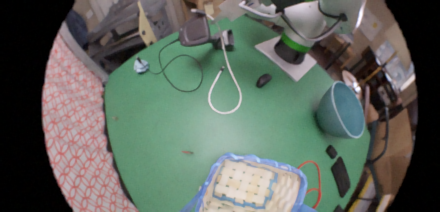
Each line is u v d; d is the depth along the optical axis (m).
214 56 0.405
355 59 1.473
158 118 0.296
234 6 0.146
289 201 0.155
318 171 0.246
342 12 0.087
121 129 0.270
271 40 0.455
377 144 0.277
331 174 0.240
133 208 0.168
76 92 0.154
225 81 0.358
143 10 0.390
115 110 0.295
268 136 0.291
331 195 0.209
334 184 0.225
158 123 0.290
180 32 0.246
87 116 0.189
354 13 0.069
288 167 0.152
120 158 0.233
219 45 0.393
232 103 0.327
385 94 0.850
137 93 0.327
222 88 0.346
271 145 0.281
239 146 0.278
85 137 0.153
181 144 0.272
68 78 0.107
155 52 0.416
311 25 0.234
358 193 0.698
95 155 0.160
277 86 0.361
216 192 0.223
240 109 0.320
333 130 0.222
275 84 0.364
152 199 0.201
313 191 0.224
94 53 0.409
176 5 0.976
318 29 0.238
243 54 0.417
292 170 0.151
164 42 0.448
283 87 0.361
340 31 0.140
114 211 0.105
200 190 0.125
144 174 0.227
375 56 0.887
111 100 0.310
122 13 0.325
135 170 0.227
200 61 0.392
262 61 0.407
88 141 0.163
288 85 0.366
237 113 0.315
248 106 0.325
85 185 0.075
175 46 0.431
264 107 0.326
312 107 0.336
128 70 0.373
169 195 0.213
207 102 0.324
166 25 0.710
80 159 0.101
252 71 0.381
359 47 1.226
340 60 1.853
